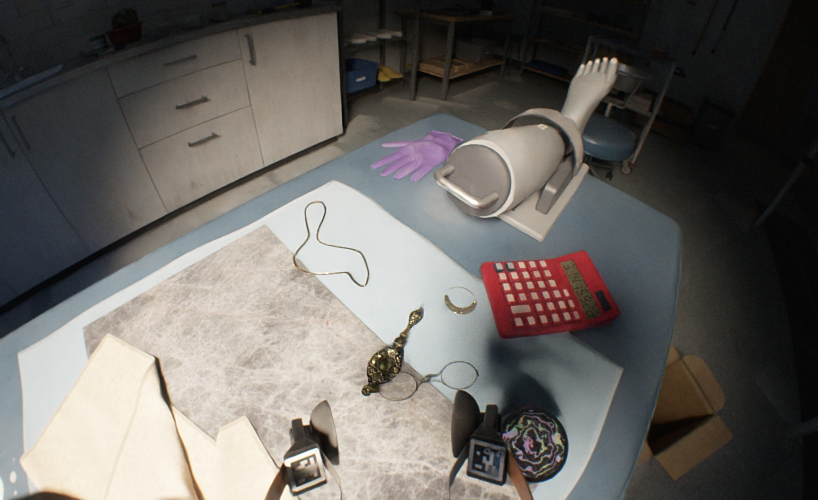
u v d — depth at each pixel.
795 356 0.647
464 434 0.134
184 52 1.160
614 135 1.068
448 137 0.638
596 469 0.188
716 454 0.527
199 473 0.202
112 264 1.294
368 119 2.419
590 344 0.285
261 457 0.218
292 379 0.279
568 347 0.286
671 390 0.636
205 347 0.301
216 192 1.682
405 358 0.296
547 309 0.313
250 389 0.269
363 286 0.364
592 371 0.260
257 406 0.256
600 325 0.296
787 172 1.906
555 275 0.351
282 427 0.242
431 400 0.259
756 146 2.377
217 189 1.678
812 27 1.417
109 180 1.174
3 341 0.272
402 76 2.573
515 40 3.235
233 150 1.573
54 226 1.055
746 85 1.779
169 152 1.329
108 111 1.048
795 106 1.904
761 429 0.517
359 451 0.226
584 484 0.181
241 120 1.521
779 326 0.780
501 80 3.304
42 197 0.974
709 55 1.977
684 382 0.595
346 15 2.294
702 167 1.913
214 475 0.195
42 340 0.283
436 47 3.251
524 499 0.084
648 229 0.420
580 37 3.000
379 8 2.469
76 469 0.181
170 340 0.304
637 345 0.274
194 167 1.458
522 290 0.336
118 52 0.985
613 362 0.263
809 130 1.894
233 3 1.670
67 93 0.898
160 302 0.343
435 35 3.139
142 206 1.344
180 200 1.482
